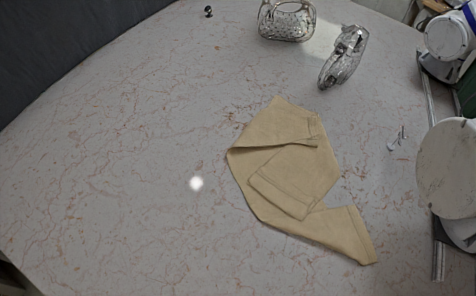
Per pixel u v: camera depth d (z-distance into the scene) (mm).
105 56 730
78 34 645
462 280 433
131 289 375
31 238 387
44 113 567
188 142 569
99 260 393
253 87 707
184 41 815
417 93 827
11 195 426
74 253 391
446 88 899
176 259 418
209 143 575
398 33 1149
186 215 469
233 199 502
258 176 531
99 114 587
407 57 992
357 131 658
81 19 629
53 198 443
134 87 656
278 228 477
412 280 432
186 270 410
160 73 701
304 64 813
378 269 443
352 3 1302
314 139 599
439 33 666
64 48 619
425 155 371
